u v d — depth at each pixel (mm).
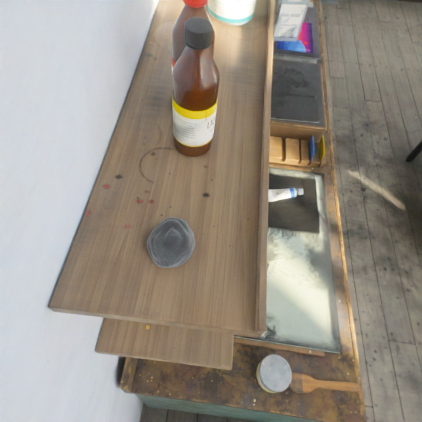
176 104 460
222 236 464
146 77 627
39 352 404
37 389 416
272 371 899
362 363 1845
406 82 3173
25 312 356
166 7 753
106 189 490
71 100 392
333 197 1291
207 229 468
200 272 434
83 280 417
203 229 467
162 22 722
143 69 638
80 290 410
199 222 473
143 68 640
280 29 1590
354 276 2107
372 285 2085
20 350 359
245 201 498
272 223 1196
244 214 486
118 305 404
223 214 483
